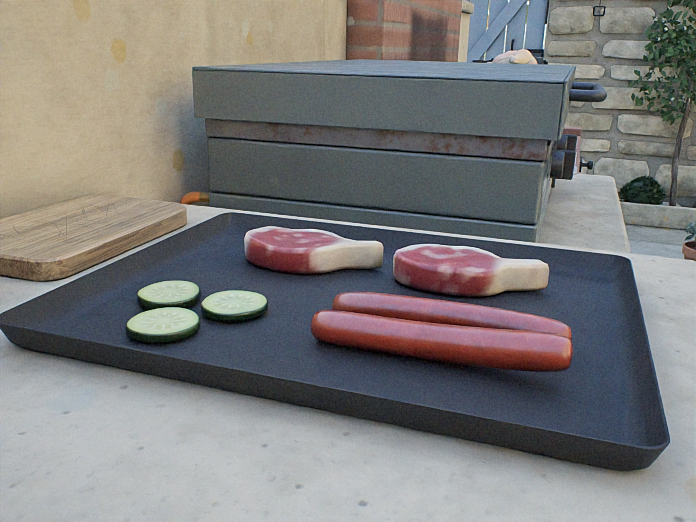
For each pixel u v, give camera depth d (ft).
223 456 0.947
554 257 1.745
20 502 0.844
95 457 0.938
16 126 2.134
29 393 1.103
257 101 2.590
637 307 1.371
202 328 1.351
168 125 2.932
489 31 13.982
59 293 1.392
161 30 2.799
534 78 2.268
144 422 1.027
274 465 0.929
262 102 2.584
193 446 0.969
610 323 1.421
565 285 1.643
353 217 2.628
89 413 1.048
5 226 1.856
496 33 13.948
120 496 0.859
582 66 13.463
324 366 1.203
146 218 1.971
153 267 1.675
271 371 1.181
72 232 1.813
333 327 1.253
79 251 1.664
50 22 2.216
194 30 3.035
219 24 3.234
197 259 1.777
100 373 1.174
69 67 2.323
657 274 1.759
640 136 13.530
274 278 1.646
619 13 12.971
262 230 1.790
